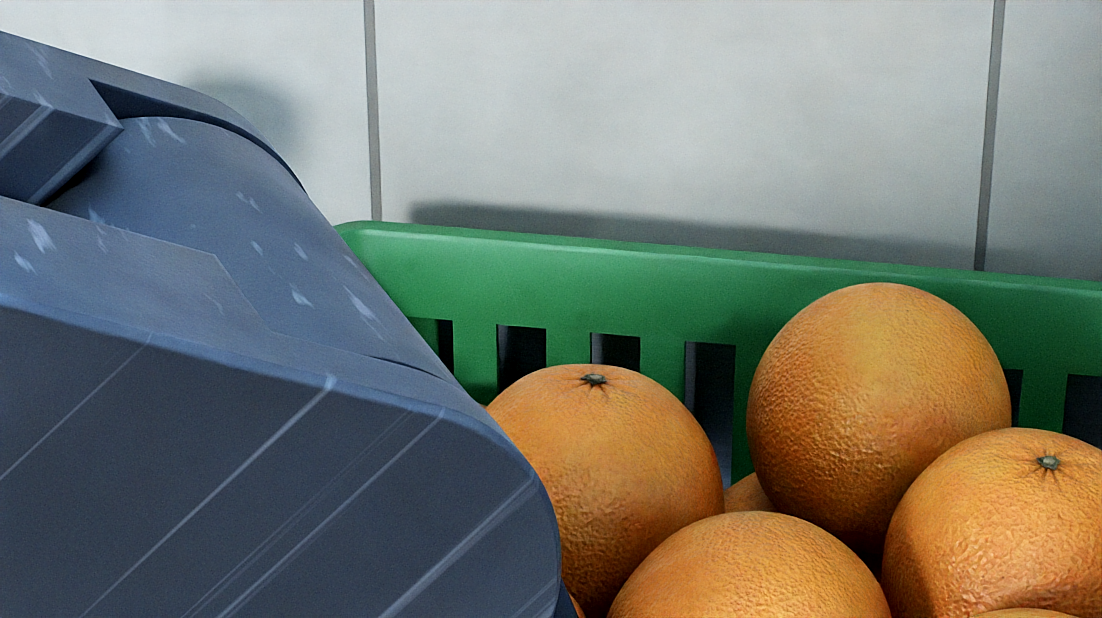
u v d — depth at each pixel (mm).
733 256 914
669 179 965
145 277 337
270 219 379
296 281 364
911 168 950
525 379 805
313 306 359
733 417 941
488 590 361
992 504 756
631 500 775
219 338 330
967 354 820
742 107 947
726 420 989
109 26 964
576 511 773
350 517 346
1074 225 952
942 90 934
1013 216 954
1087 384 962
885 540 789
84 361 319
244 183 387
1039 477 761
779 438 820
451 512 352
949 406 812
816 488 816
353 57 958
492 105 960
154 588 338
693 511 787
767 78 940
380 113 967
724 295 918
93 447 325
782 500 829
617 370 810
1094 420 969
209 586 341
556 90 954
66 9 963
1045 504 753
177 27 961
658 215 973
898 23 924
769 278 912
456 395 352
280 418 334
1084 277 962
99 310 321
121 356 321
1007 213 954
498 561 359
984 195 951
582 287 925
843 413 809
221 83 970
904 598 769
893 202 957
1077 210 949
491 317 936
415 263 930
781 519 742
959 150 944
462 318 938
